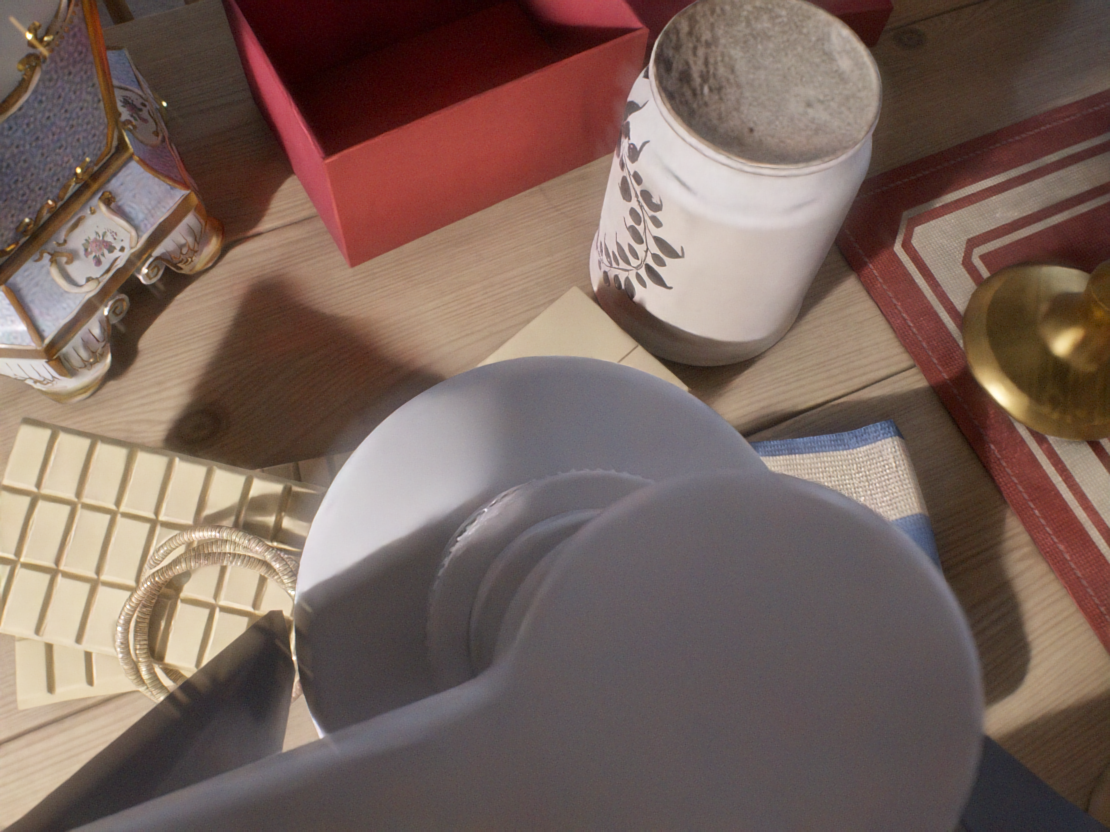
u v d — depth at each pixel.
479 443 0.116
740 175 0.350
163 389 0.439
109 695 0.386
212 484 0.367
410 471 0.115
